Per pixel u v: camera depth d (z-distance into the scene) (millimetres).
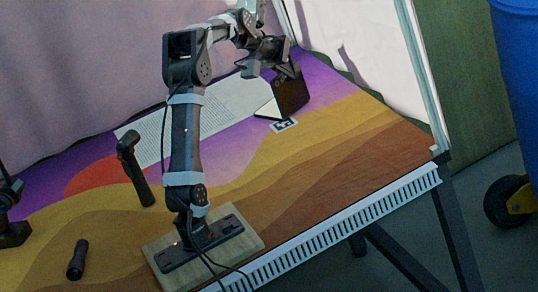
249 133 2471
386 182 2100
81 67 2632
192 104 2034
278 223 2064
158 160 2465
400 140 2246
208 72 2081
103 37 2663
